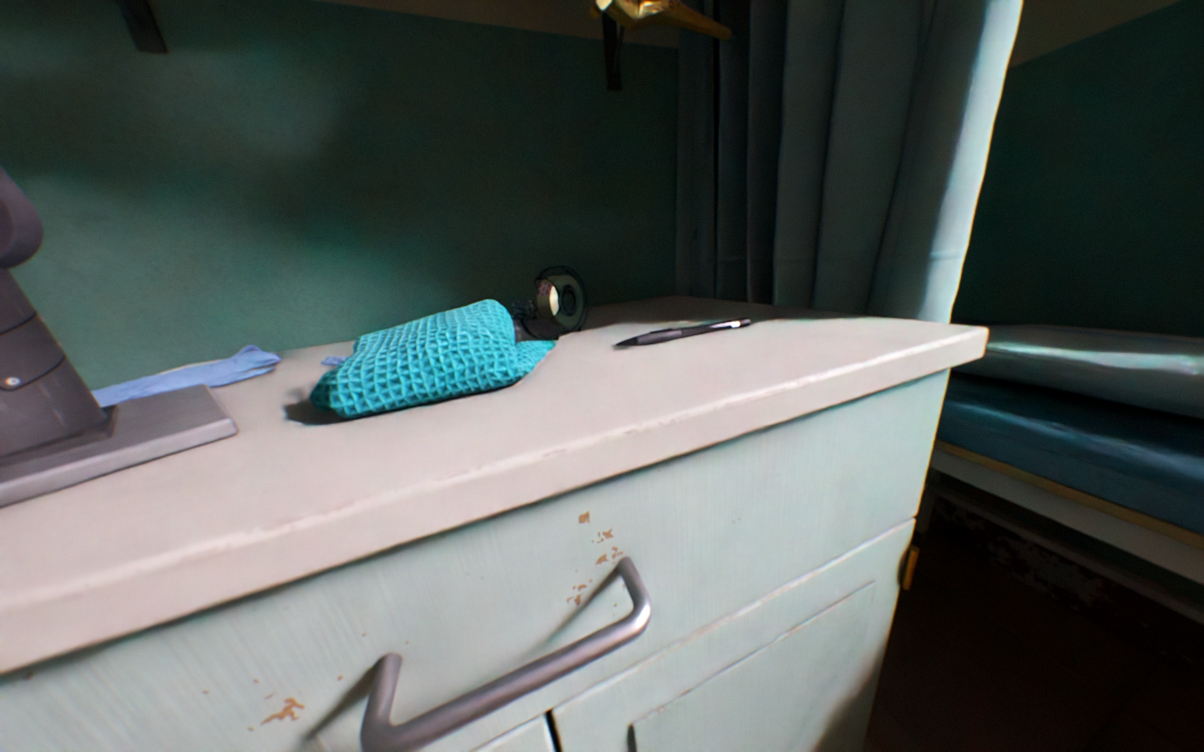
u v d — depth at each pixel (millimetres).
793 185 399
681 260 645
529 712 195
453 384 200
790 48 362
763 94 430
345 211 448
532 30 472
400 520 125
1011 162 755
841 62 328
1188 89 559
